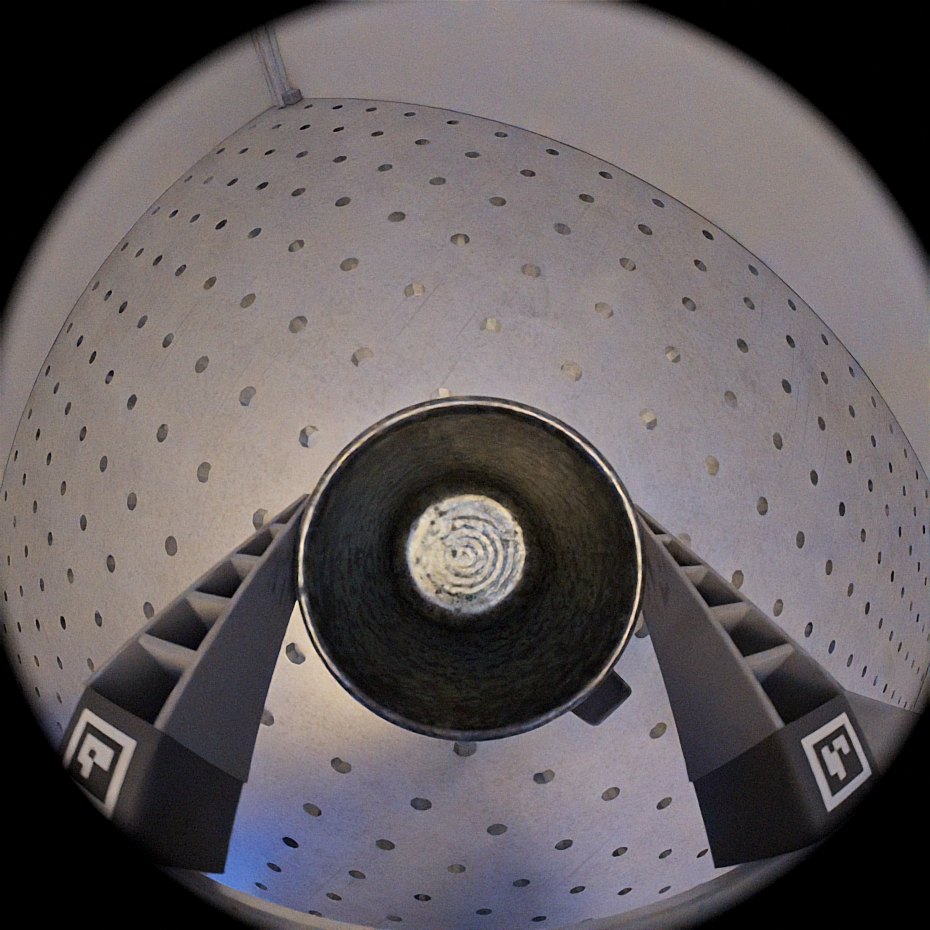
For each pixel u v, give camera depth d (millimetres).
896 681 167
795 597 176
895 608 180
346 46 155
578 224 206
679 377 191
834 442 196
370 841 139
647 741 158
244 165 208
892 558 187
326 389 178
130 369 173
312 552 83
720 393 192
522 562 164
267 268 189
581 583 115
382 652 101
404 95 218
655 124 163
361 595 114
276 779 142
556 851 143
